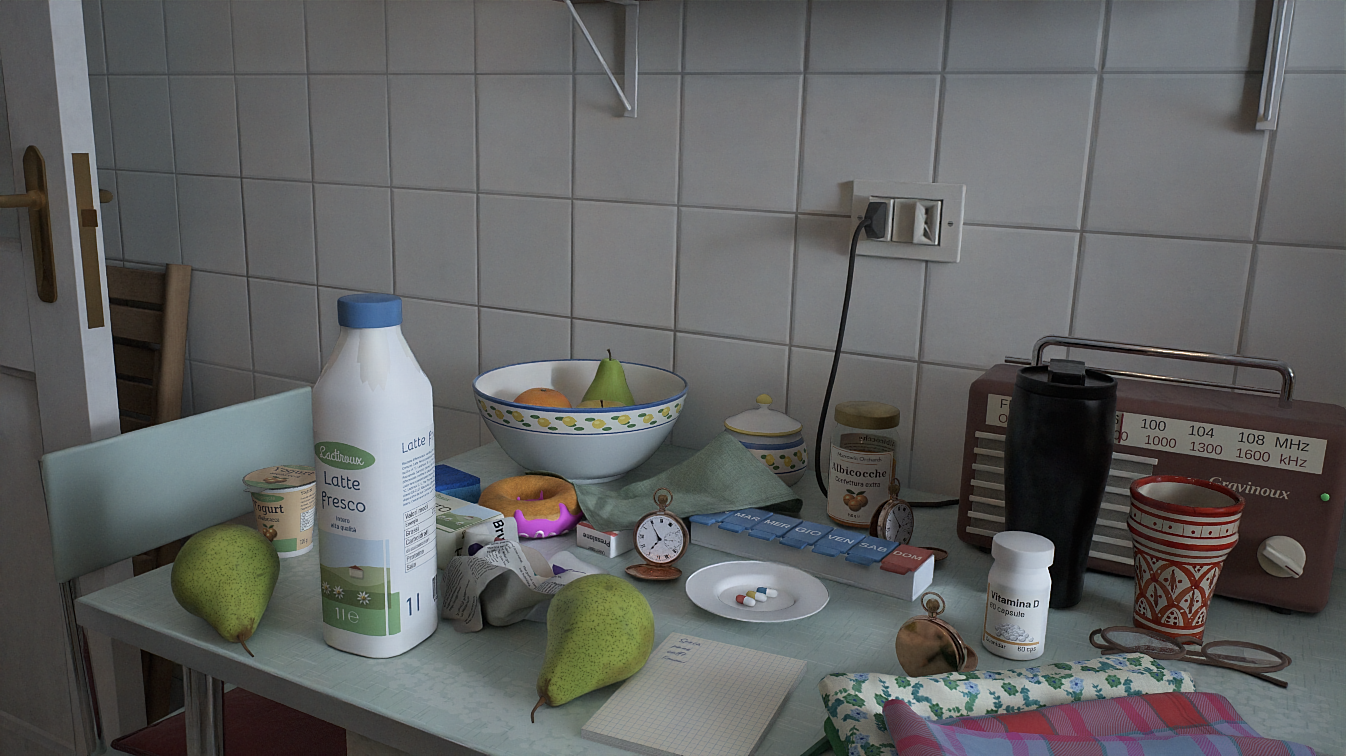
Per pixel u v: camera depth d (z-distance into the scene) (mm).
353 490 739
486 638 802
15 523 1518
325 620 777
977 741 620
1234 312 994
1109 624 854
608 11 1255
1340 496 837
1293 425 844
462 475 1090
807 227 1183
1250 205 972
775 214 1199
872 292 1160
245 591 782
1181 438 882
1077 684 689
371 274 1515
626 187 1286
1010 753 615
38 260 1361
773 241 1206
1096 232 1039
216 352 1709
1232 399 909
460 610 824
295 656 768
